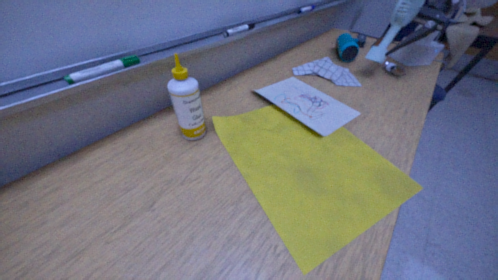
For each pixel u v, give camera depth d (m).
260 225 0.305
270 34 0.743
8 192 0.330
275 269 0.264
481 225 1.072
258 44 0.718
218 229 0.299
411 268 0.910
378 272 0.266
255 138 0.446
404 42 0.585
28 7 0.263
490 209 1.143
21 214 0.304
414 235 1.019
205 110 0.517
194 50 0.436
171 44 0.441
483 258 0.952
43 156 0.380
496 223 1.083
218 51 0.585
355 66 0.761
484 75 2.401
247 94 0.583
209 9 0.474
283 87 0.620
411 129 0.492
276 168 0.386
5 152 0.333
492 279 0.890
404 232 1.029
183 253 0.273
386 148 0.439
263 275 0.258
